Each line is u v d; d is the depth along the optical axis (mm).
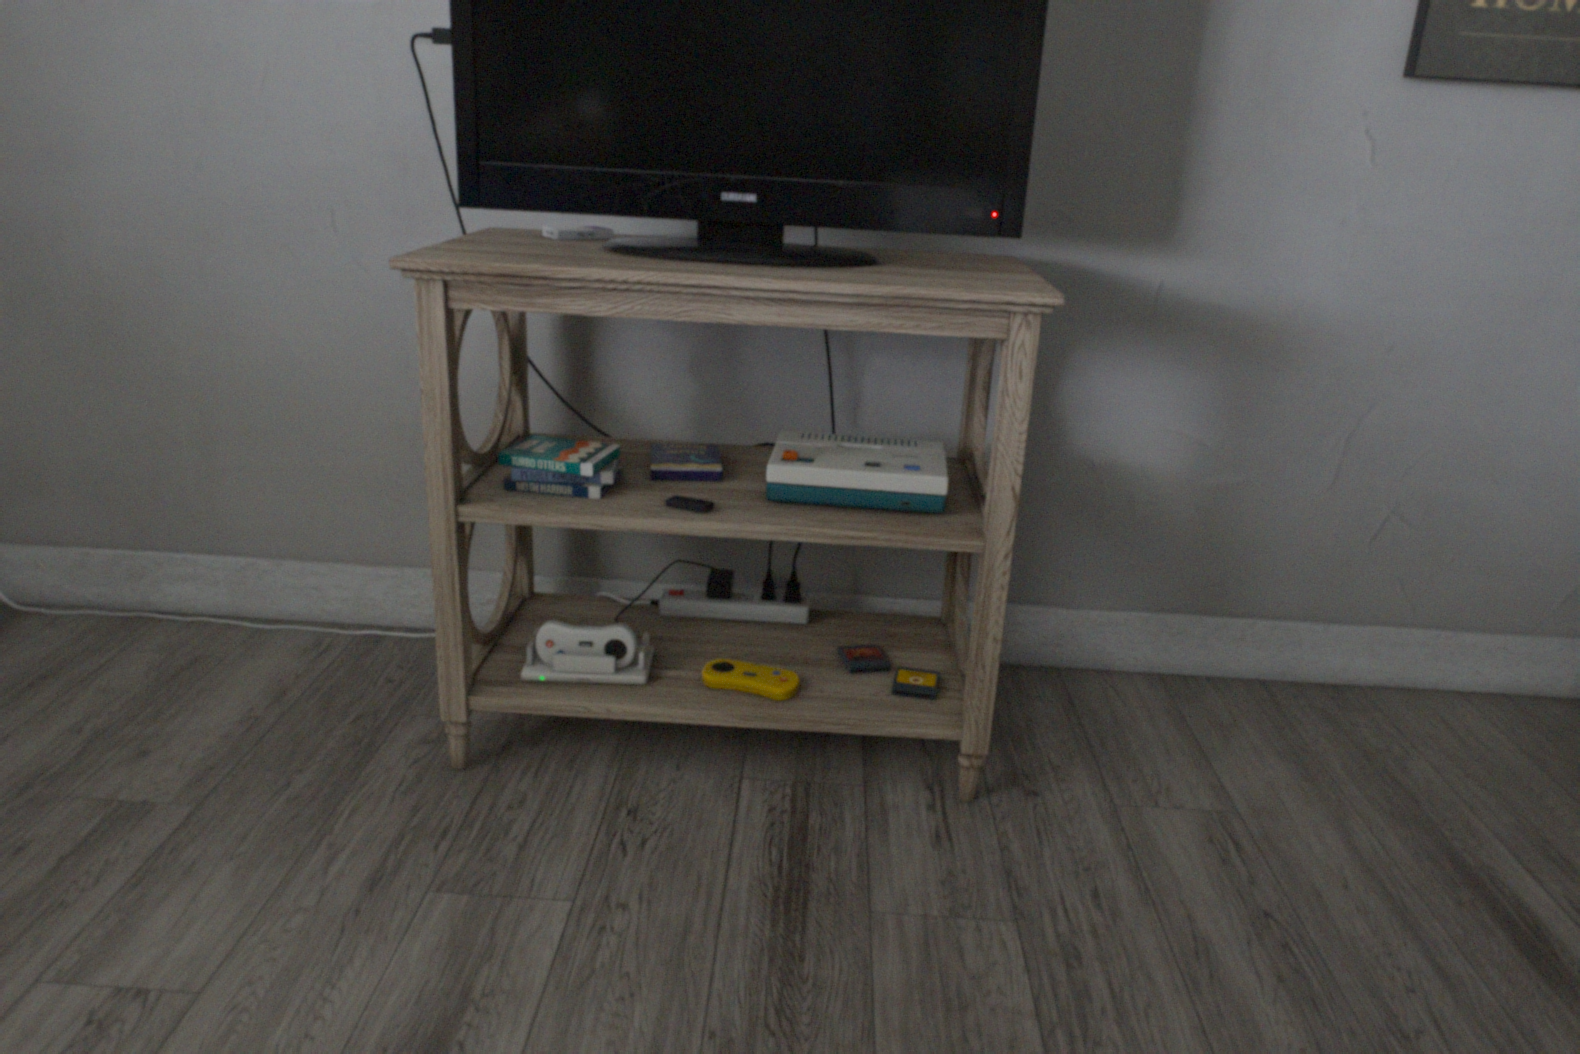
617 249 1524
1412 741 1881
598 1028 1207
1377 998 1307
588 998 1247
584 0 1444
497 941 1324
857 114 1478
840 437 1720
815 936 1360
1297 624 2029
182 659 1934
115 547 2076
